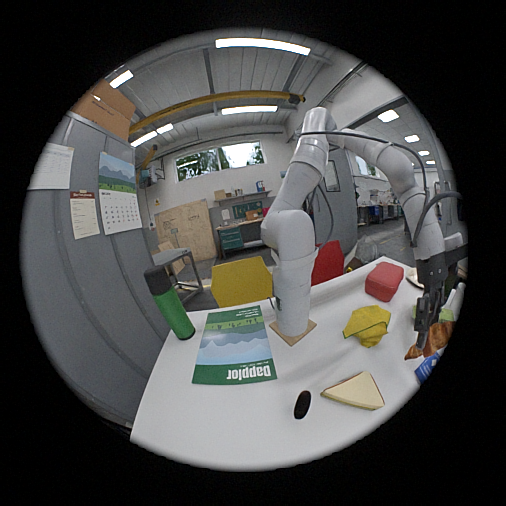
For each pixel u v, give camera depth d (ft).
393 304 0.775
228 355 0.931
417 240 0.297
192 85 3.691
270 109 6.914
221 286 2.845
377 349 0.498
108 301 1.174
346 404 0.240
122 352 1.010
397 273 0.894
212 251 12.704
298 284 0.827
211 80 3.228
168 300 1.040
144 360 1.332
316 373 0.594
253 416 0.377
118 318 1.249
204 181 11.842
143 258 2.304
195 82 3.416
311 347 0.841
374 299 1.005
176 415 0.334
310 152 0.733
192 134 10.080
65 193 0.506
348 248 7.327
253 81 4.096
